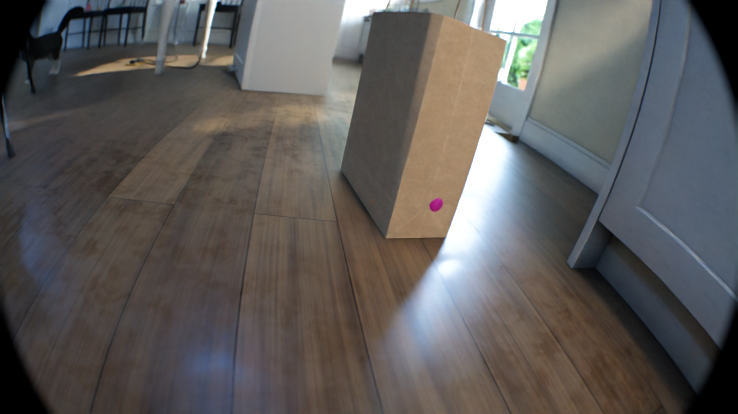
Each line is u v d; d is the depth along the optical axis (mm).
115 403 182
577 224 752
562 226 715
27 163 423
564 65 1279
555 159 1336
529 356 341
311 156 739
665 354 351
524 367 325
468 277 464
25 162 423
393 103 481
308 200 562
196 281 340
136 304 282
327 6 1185
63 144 530
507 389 295
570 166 1244
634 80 902
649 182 397
